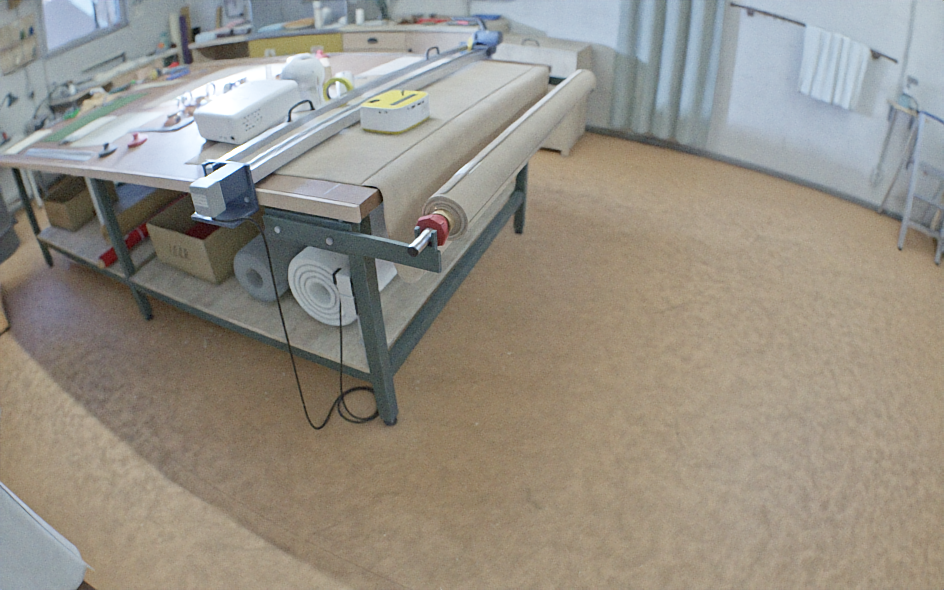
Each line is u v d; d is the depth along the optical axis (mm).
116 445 1548
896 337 2039
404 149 1296
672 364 1941
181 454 1558
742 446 1614
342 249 1116
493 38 2171
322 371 1906
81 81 3606
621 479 1543
